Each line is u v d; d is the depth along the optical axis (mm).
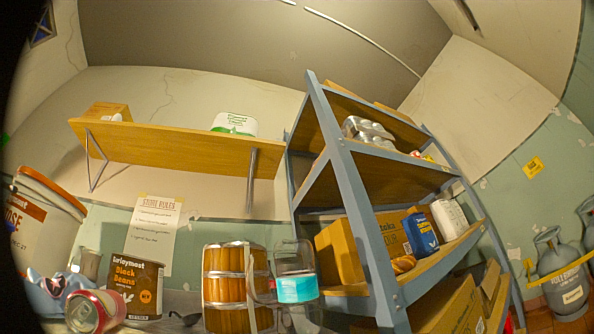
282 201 717
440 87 1380
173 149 474
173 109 733
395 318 174
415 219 447
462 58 1099
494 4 353
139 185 431
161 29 679
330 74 1452
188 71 1021
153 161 482
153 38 696
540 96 499
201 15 746
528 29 274
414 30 1133
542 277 299
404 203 1059
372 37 1191
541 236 432
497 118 868
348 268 401
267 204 676
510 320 260
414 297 210
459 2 575
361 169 565
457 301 258
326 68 1394
